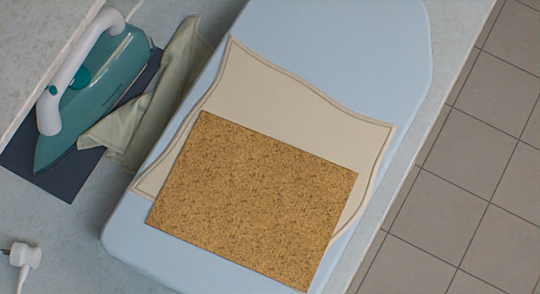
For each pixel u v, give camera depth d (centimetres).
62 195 142.6
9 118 95.2
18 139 146.2
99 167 144.8
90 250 139.9
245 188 133.4
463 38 152.6
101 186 143.7
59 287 137.8
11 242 140.4
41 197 143.1
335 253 130.1
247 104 138.6
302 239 130.5
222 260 129.9
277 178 133.9
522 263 232.0
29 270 138.8
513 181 240.2
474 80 251.1
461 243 234.2
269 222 131.5
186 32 152.3
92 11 100.1
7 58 97.8
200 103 138.7
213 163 134.8
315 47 142.0
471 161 242.4
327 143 136.1
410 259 232.9
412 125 146.9
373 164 134.8
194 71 150.6
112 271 138.6
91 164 144.5
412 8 144.5
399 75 140.2
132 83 148.8
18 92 96.3
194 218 131.8
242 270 129.3
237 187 133.4
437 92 149.0
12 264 136.9
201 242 130.5
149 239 131.1
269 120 137.6
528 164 241.9
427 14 144.4
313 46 142.1
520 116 247.1
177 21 154.3
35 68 97.3
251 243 130.3
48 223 141.5
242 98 138.9
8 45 98.4
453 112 247.6
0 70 97.3
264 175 134.1
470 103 248.6
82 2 100.2
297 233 130.8
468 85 250.6
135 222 132.0
